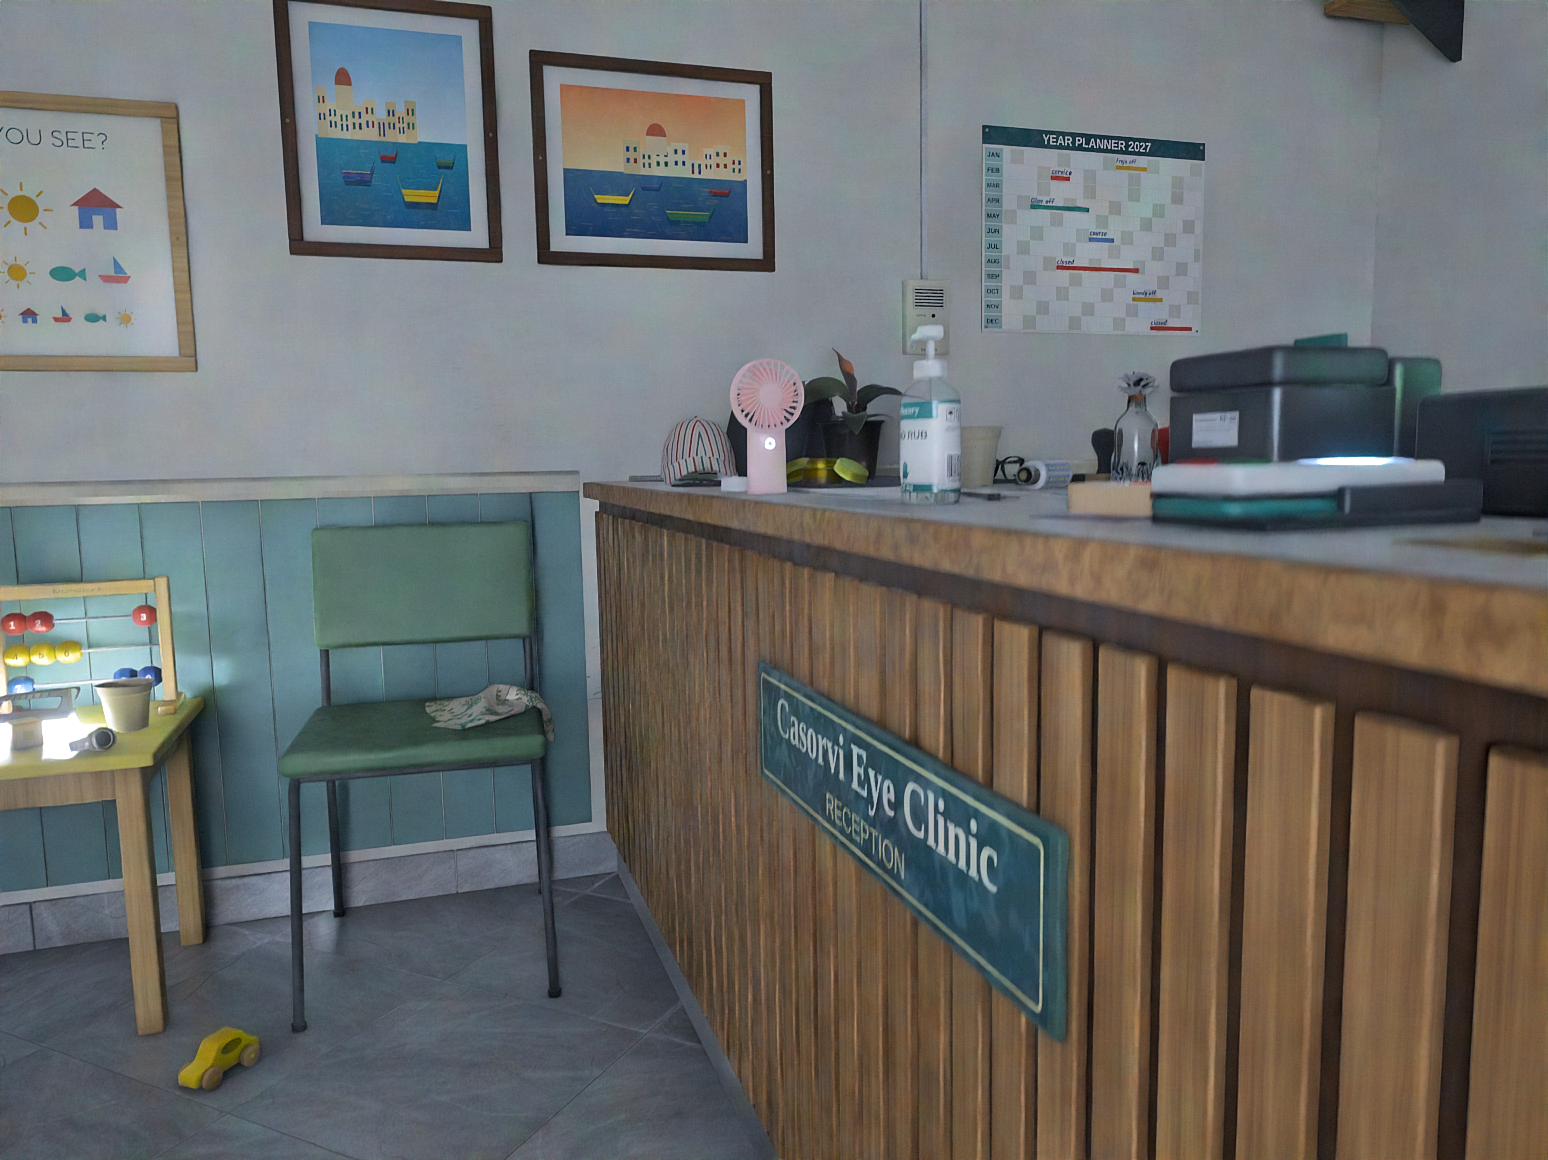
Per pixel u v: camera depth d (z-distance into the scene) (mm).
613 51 2398
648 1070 1739
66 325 2127
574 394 2448
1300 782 501
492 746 1915
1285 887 514
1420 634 409
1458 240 2846
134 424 2187
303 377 2274
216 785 2296
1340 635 445
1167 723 589
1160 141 2840
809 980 1190
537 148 2351
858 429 1993
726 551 1428
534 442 2432
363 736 1949
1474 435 811
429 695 2411
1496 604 379
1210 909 564
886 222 2635
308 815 2359
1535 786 394
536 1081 1713
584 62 2363
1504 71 2704
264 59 2192
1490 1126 419
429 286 2331
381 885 2413
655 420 2511
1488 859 414
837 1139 1144
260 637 2293
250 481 2247
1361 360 948
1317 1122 515
